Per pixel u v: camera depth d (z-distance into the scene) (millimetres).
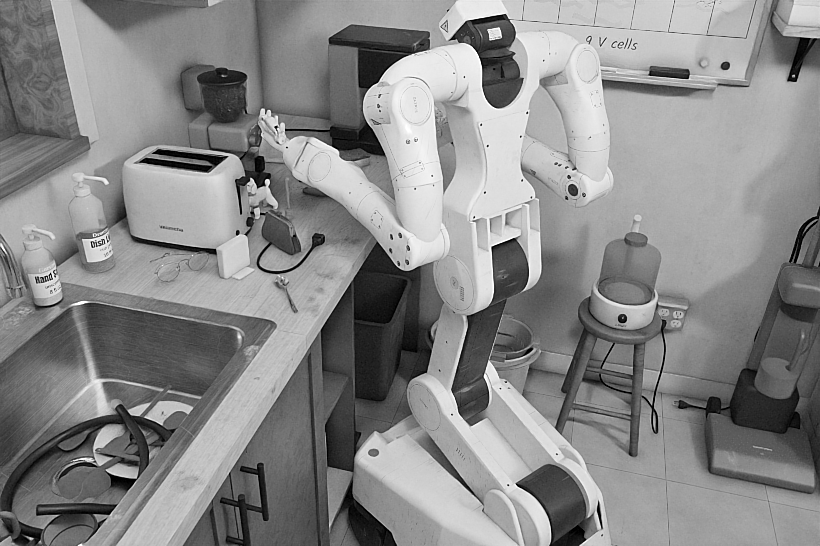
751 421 2413
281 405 1438
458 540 1689
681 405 2614
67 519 1158
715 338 2538
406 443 1910
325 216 1855
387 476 1812
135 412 1468
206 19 2090
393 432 2023
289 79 2470
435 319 2810
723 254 2379
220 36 2181
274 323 1440
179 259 1651
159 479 1088
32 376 1400
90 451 1396
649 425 2546
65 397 1497
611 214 2410
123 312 1487
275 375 1308
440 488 1782
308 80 2454
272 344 1387
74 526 1170
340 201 1515
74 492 1280
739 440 2387
